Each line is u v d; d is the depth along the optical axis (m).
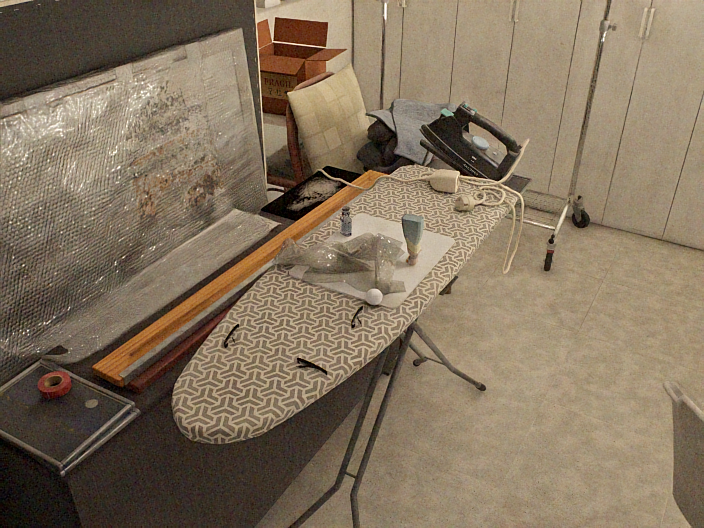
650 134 3.164
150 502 1.432
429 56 3.554
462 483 2.088
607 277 3.086
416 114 2.408
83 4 1.568
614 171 3.332
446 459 2.169
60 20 1.527
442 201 1.831
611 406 2.377
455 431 2.273
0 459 1.301
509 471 2.129
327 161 2.465
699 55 2.907
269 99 2.795
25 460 1.240
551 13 3.142
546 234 3.420
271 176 2.944
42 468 1.220
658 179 3.240
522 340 2.691
